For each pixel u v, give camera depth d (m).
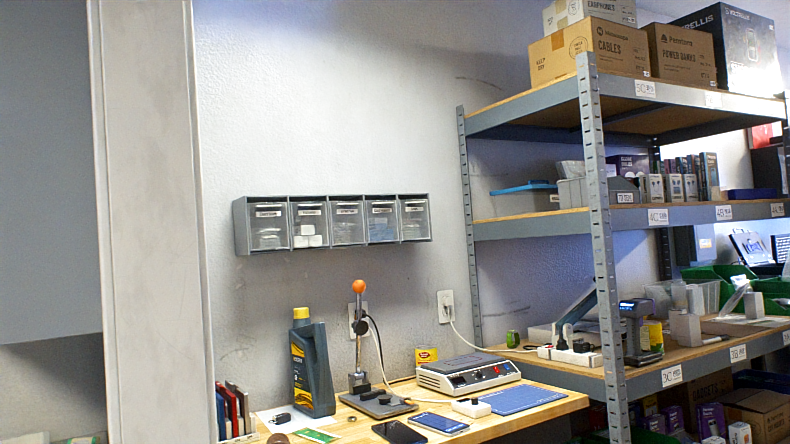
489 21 2.133
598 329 1.800
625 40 1.658
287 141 1.648
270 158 1.615
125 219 0.788
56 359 1.296
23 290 0.812
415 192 1.884
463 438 1.226
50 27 0.856
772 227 3.232
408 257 1.848
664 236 2.644
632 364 1.546
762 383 2.267
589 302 1.848
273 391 1.567
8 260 0.805
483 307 2.006
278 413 1.495
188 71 0.857
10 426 1.239
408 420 1.332
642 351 1.632
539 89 1.645
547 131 2.248
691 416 2.128
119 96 0.796
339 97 1.754
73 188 0.856
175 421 0.803
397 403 1.433
